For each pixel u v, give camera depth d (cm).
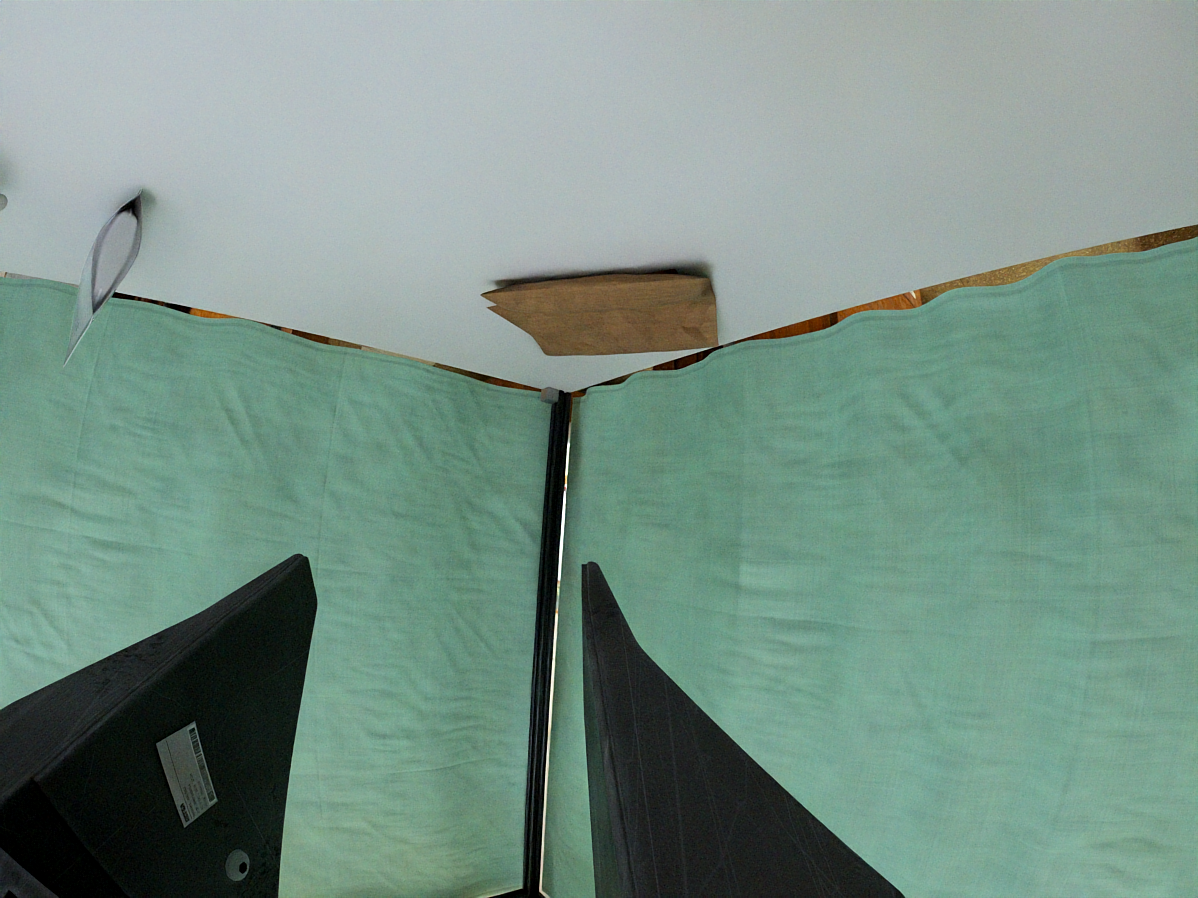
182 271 35.2
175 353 43.5
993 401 29.0
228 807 5.3
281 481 50.4
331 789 48.0
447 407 63.7
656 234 31.8
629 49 17.1
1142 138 11.3
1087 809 15.9
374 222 31.0
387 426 58.0
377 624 54.5
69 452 34.7
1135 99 9.7
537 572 68.6
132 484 39.1
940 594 30.9
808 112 19.1
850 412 39.1
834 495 40.0
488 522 66.8
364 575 54.7
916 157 20.0
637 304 37.4
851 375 39.2
